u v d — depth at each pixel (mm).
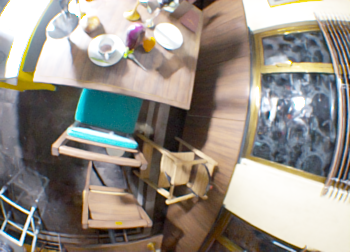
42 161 739
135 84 549
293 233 344
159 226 1764
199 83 1404
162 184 1036
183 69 683
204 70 1346
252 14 743
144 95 584
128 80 526
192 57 705
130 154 1333
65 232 821
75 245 400
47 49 259
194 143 1373
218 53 1166
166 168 1032
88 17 291
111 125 757
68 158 931
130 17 433
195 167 1309
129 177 1358
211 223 971
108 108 724
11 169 429
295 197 452
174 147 1661
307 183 408
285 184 545
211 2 1245
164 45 574
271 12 556
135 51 512
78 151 352
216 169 1070
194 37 687
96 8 327
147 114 1378
